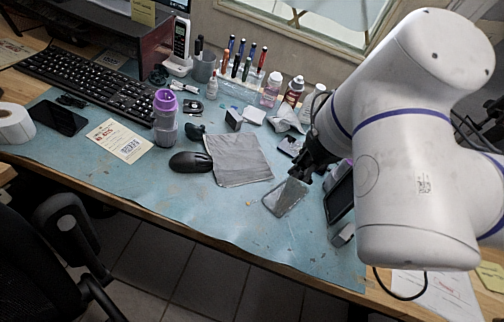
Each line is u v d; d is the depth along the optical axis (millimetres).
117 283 1223
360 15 938
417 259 214
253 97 972
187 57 945
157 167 702
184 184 690
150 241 1374
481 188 239
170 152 740
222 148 775
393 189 239
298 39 1049
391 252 224
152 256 1333
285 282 1408
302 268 626
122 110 770
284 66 1156
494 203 241
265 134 871
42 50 836
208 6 1069
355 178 286
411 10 883
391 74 272
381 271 674
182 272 1323
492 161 257
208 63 891
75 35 809
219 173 719
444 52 245
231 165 745
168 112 640
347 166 681
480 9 809
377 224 240
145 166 696
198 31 1157
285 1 973
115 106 769
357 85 318
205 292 1291
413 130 252
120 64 909
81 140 697
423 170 235
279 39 1083
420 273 695
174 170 703
